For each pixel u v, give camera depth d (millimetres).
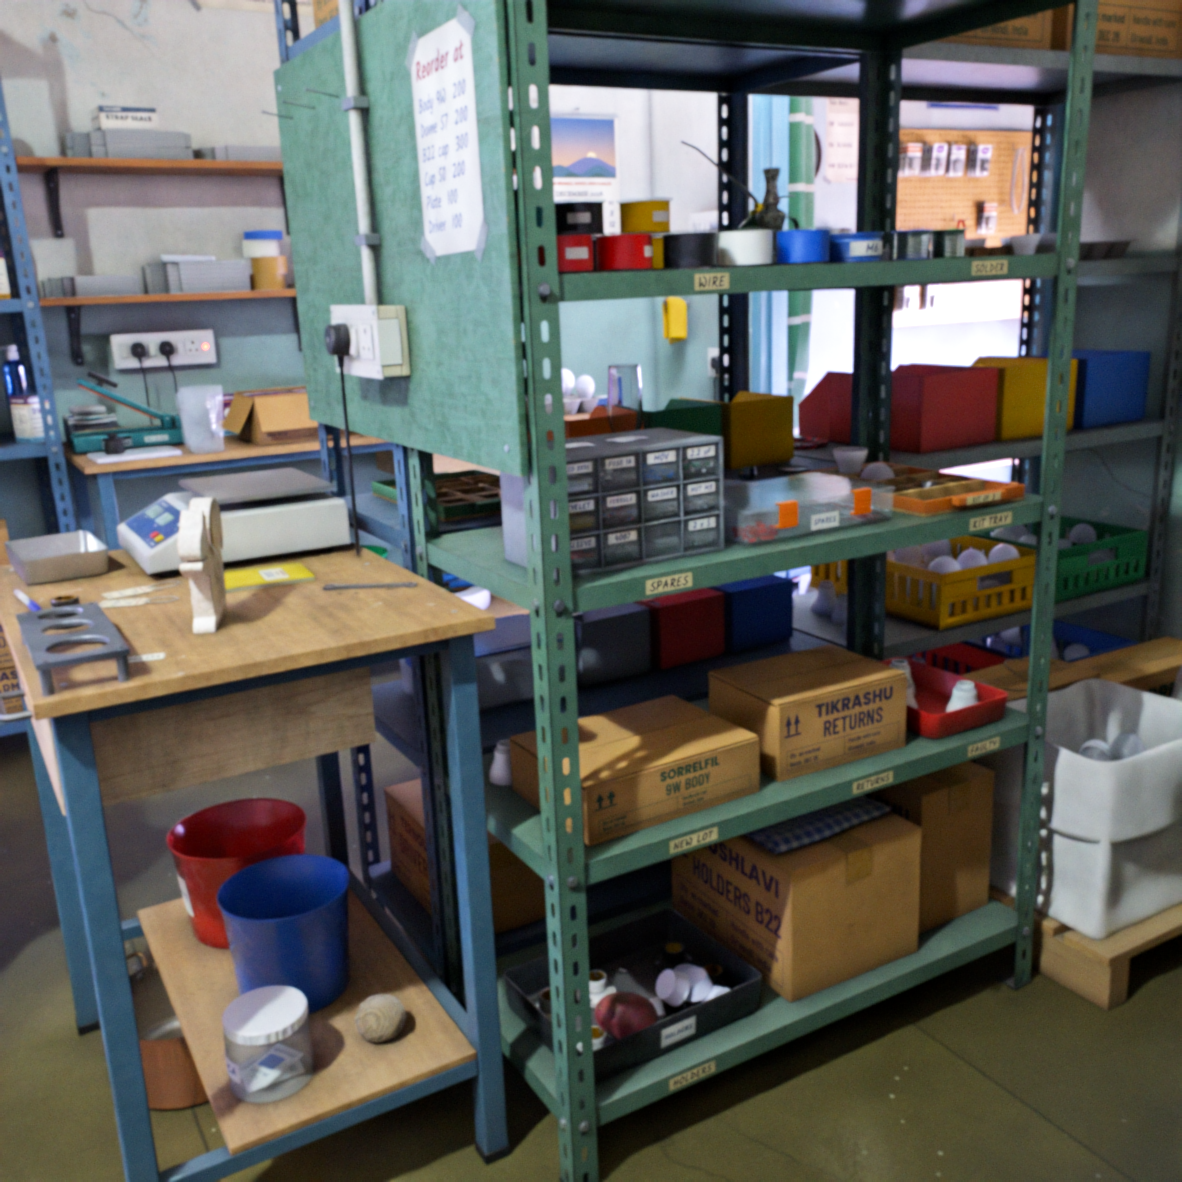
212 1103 1510
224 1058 1594
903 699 1754
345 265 1698
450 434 1464
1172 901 2009
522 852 1534
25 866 2545
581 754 1587
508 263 1251
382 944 1850
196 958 1836
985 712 1833
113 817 2764
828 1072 1784
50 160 3015
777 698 1665
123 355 3351
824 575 2608
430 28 1321
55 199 3228
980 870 1974
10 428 3292
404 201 1469
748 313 2406
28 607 1532
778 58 2079
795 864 1721
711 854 1889
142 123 3160
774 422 2179
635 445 1452
